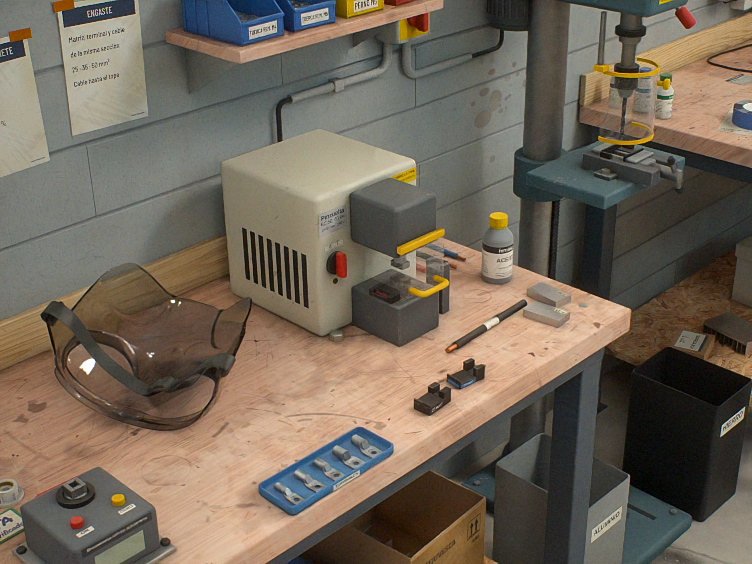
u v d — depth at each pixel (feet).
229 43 6.005
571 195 7.629
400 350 6.240
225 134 6.821
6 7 5.578
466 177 8.647
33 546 4.724
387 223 5.985
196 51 6.330
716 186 11.710
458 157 8.501
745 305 11.087
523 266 8.644
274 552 4.945
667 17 10.008
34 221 6.062
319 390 5.892
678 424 9.011
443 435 5.610
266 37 6.038
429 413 5.657
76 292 6.353
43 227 6.113
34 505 4.691
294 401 5.804
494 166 8.860
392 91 7.759
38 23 5.726
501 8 7.892
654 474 9.365
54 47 5.832
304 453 5.401
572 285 10.259
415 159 8.154
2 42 5.611
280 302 6.519
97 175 6.259
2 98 5.703
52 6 5.752
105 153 6.252
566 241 9.960
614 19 9.421
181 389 5.459
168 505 5.068
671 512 9.095
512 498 8.077
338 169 6.335
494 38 8.367
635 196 10.580
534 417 9.201
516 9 7.834
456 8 7.962
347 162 6.429
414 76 7.772
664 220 11.132
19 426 5.646
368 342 6.324
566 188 7.639
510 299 6.746
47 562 4.670
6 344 6.097
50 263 6.218
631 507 9.184
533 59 7.920
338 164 6.404
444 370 6.045
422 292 6.070
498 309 6.638
